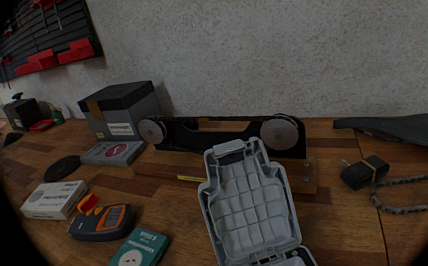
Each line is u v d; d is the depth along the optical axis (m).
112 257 0.323
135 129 0.640
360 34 0.511
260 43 0.603
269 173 0.272
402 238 0.263
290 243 0.260
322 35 0.543
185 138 0.528
